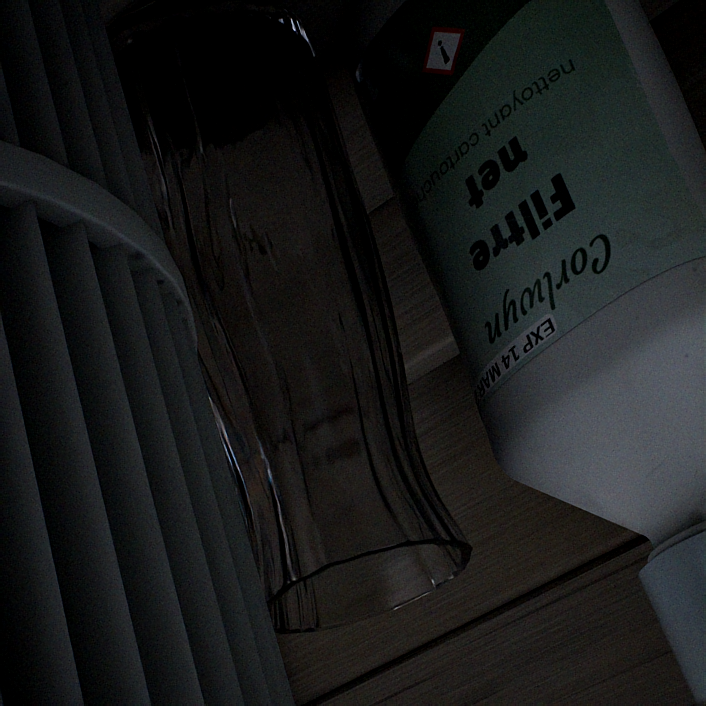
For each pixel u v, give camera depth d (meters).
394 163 0.404
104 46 0.209
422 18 0.393
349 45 0.424
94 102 0.193
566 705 0.498
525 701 0.508
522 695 0.509
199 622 0.152
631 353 0.331
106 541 0.141
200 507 0.167
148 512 0.150
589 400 0.339
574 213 0.347
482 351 0.369
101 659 0.137
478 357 0.371
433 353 0.518
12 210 0.160
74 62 0.187
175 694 0.141
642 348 0.329
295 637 0.572
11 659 0.132
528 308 0.354
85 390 0.157
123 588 0.138
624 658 0.490
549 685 0.504
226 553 0.164
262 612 0.170
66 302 0.162
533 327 0.353
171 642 0.144
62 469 0.146
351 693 0.551
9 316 0.155
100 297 0.162
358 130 0.486
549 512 0.518
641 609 0.490
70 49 0.188
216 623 0.152
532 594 0.518
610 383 0.335
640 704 0.483
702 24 0.479
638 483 0.339
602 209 0.343
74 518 0.143
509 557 0.523
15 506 0.137
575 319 0.343
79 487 0.144
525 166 0.360
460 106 0.379
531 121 0.360
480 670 0.521
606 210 0.342
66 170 0.167
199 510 0.166
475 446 0.542
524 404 0.354
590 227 0.344
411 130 0.394
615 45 0.359
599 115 0.350
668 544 0.333
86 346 0.159
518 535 0.523
